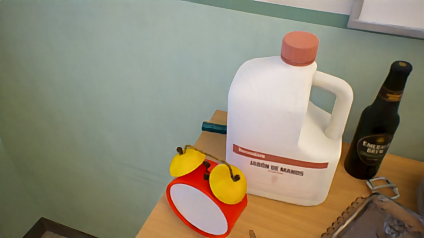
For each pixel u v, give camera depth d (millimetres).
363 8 590
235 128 578
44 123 1179
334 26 640
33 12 891
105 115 1038
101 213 1430
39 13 886
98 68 928
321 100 741
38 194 1526
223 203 521
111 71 917
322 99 739
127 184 1227
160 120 963
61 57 954
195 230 598
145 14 772
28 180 1478
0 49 1025
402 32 588
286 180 611
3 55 1037
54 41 926
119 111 1003
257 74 545
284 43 510
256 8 672
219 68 786
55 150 1259
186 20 743
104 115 1039
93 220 1494
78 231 1603
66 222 1602
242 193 517
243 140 583
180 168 531
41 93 1084
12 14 922
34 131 1231
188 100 880
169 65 834
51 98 1081
